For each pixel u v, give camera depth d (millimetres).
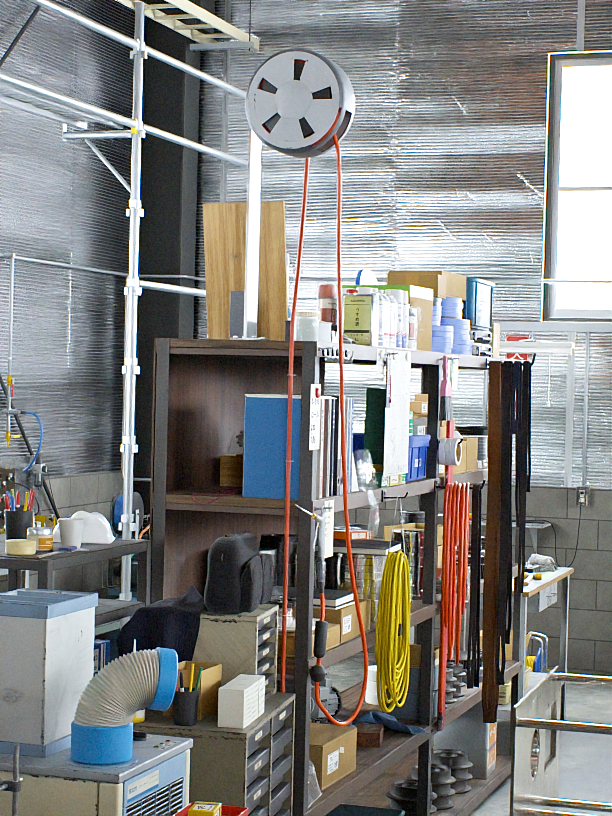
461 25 11506
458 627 6359
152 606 4990
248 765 4626
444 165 11552
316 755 5511
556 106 11395
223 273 5640
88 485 11453
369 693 7007
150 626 4944
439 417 6504
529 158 11364
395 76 11657
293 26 11891
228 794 4570
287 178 11914
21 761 3975
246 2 12002
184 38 11836
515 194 11397
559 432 11315
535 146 11351
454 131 11527
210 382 5767
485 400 11451
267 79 5147
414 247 11624
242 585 4849
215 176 12088
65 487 11135
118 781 3872
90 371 11429
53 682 4067
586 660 11270
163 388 5325
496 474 7280
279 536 6045
